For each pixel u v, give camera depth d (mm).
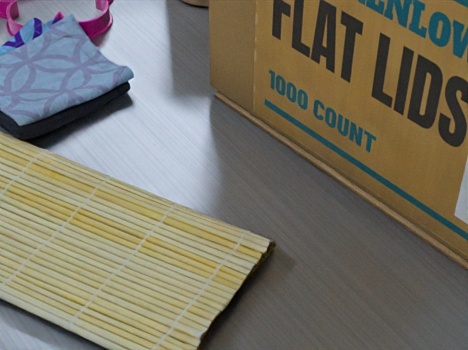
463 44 500
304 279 587
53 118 676
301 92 623
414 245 607
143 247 595
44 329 560
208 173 652
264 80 647
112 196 622
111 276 575
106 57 740
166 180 647
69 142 673
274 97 648
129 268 584
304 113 632
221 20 650
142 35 760
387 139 583
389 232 615
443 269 593
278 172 653
